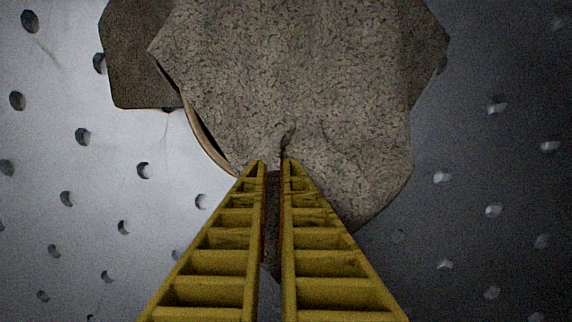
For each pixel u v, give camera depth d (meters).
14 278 0.302
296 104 0.117
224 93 0.116
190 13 0.105
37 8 0.211
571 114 0.216
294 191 0.095
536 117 0.218
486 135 0.225
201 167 0.247
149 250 0.280
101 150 0.247
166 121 0.235
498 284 0.272
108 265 0.289
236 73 0.113
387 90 0.111
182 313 0.064
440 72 0.213
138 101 0.227
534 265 0.262
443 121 0.223
